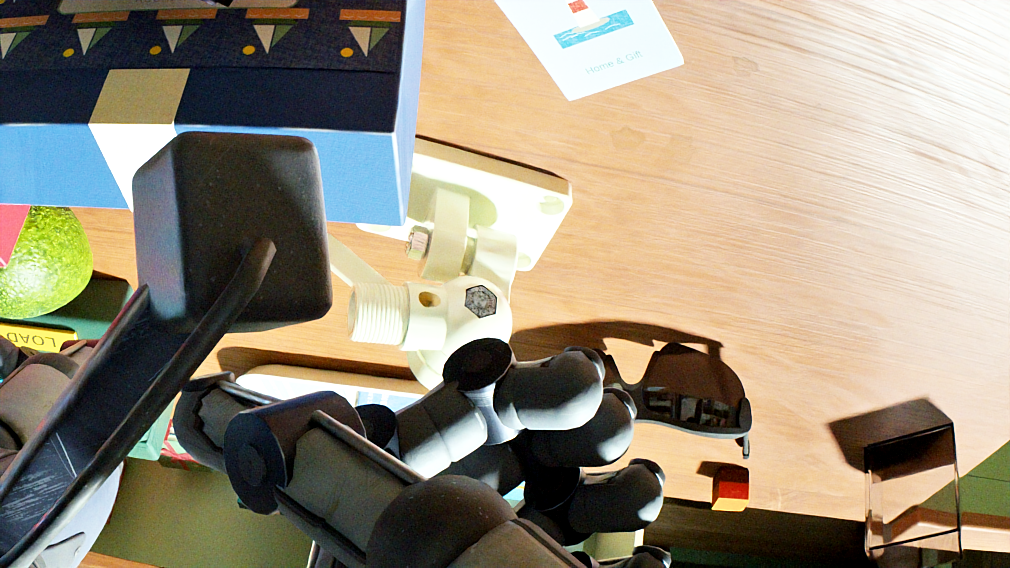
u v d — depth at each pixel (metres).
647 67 0.276
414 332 0.336
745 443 0.419
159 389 0.114
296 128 0.223
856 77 0.229
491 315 0.328
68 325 0.538
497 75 0.312
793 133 0.268
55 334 0.542
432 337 0.337
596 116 0.310
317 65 0.230
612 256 0.380
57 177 0.272
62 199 0.282
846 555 2.731
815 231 0.306
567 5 0.268
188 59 0.245
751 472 0.516
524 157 0.346
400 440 0.155
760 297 0.360
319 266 0.121
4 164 0.273
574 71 0.293
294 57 0.234
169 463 2.029
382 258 0.444
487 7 0.285
